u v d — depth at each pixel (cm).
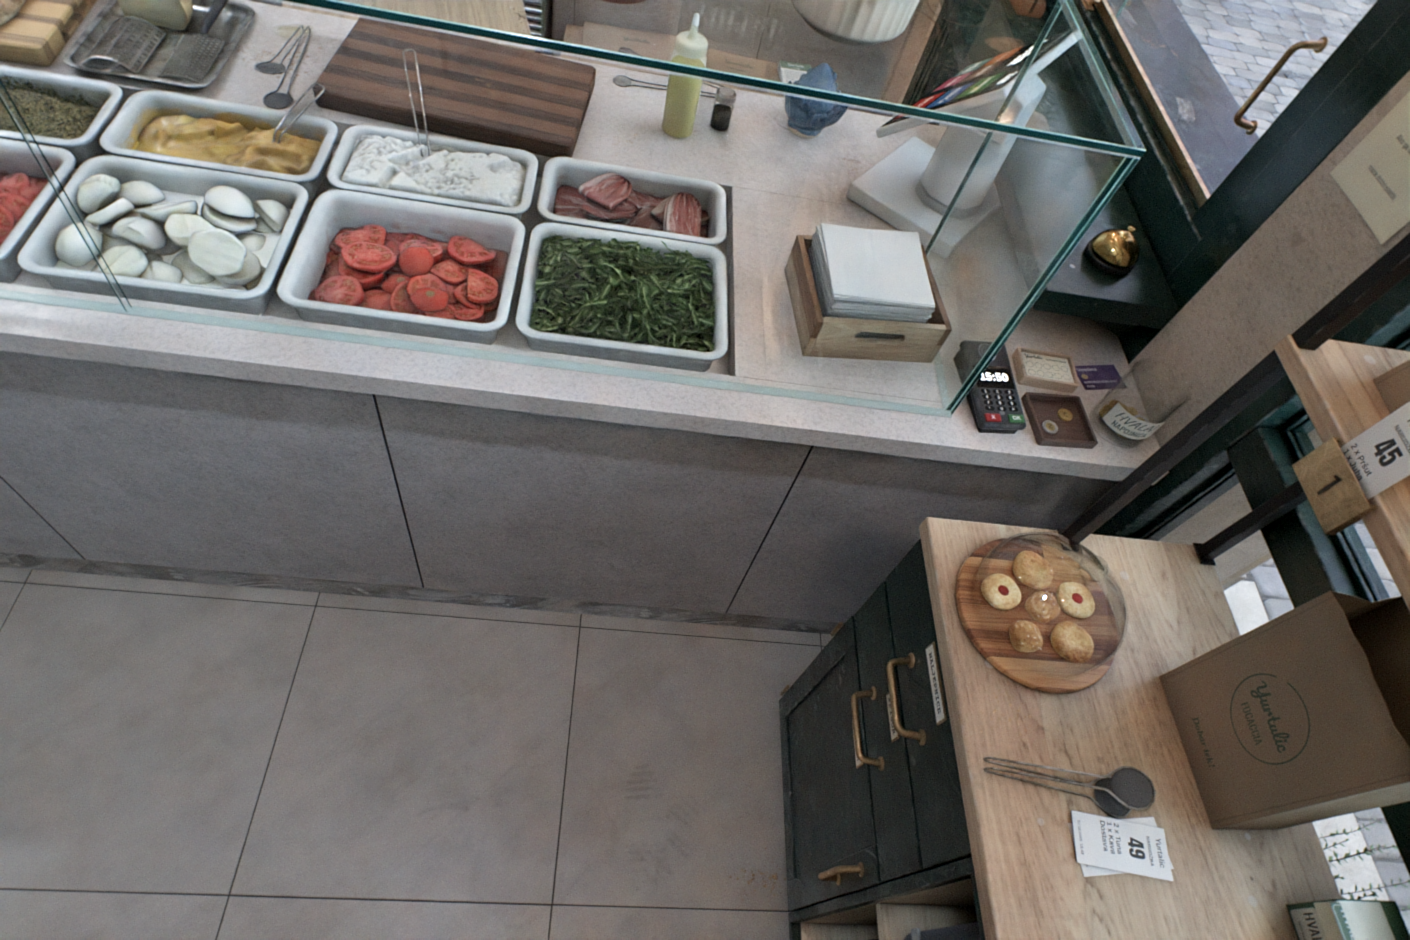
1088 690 101.9
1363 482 70.5
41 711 161.1
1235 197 122.6
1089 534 111.0
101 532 159.3
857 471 138.0
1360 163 101.5
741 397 120.7
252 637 176.3
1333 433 74.1
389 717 172.4
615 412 116.7
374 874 156.2
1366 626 87.5
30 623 169.7
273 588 182.5
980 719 97.0
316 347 111.5
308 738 167.3
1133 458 128.7
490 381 113.8
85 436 131.6
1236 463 116.5
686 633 195.4
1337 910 84.8
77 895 146.0
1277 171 114.4
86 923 144.1
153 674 168.6
